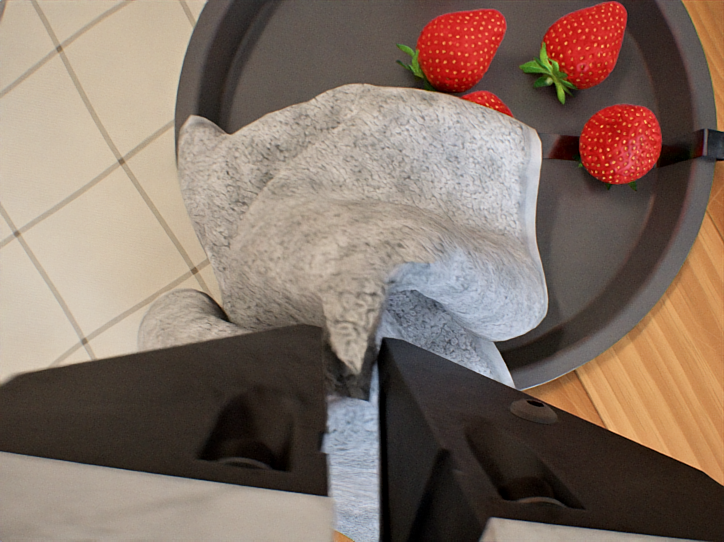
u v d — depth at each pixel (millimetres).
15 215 269
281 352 81
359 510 208
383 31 266
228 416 57
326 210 138
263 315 176
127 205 269
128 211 269
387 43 266
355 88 219
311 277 115
